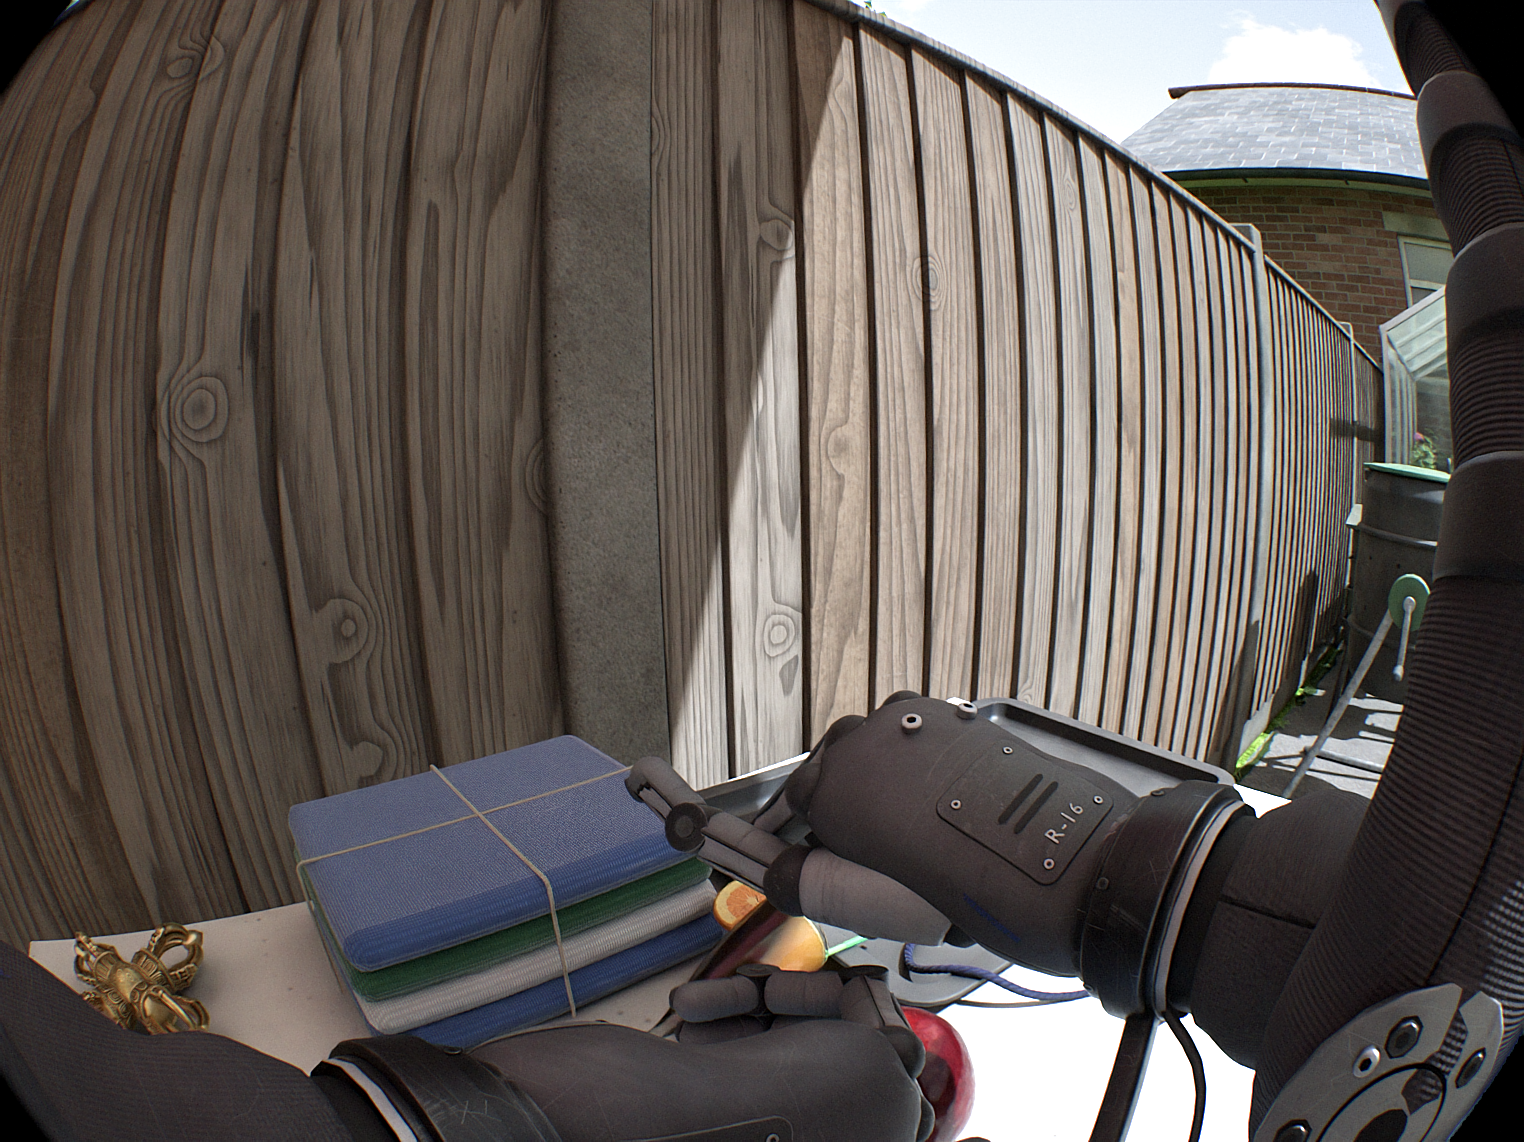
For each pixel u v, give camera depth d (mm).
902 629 931
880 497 867
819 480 810
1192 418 1413
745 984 219
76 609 405
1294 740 2168
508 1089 112
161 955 321
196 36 355
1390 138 3621
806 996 214
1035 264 998
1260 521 1791
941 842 195
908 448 892
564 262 599
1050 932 174
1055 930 174
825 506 821
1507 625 54
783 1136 128
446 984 326
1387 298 3743
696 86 651
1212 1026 128
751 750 813
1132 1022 150
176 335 426
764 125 703
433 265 541
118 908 435
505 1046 125
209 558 474
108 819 435
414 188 515
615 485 664
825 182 757
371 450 546
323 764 546
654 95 622
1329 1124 51
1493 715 54
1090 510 1177
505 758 486
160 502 449
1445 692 66
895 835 202
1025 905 179
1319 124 4432
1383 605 1470
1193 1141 111
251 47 392
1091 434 1153
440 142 519
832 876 213
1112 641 1282
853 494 851
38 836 379
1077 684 1238
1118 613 1284
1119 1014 155
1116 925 152
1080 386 1111
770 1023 224
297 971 371
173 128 379
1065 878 178
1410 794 67
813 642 838
